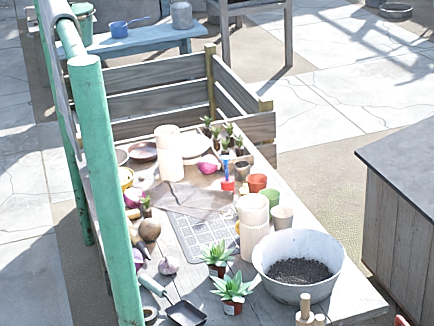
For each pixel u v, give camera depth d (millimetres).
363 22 5804
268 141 2654
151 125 3347
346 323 1535
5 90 4962
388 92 4414
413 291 2376
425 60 4891
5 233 3235
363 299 1575
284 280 1642
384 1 6167
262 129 2592
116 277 1106
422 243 2241
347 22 5834
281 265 1687
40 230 3237
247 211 1639
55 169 3787
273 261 1698
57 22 1175
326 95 4440
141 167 2237
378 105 4242
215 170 2134
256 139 2607
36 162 3880
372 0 6156
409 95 4347
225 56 4755
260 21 6034
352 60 4989
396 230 2406
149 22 6117
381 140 2531
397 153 2432
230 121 2528
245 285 1548
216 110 3342
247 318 1547
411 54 5021
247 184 2088
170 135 2046
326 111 4216
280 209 1833
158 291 1604
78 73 911
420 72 4689
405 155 2408
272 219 1818
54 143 4088
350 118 4100
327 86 4576
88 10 4214
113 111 3243
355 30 5620
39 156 3946
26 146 4080
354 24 5769
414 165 2344
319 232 1678
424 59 4910
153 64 3188
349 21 5856
